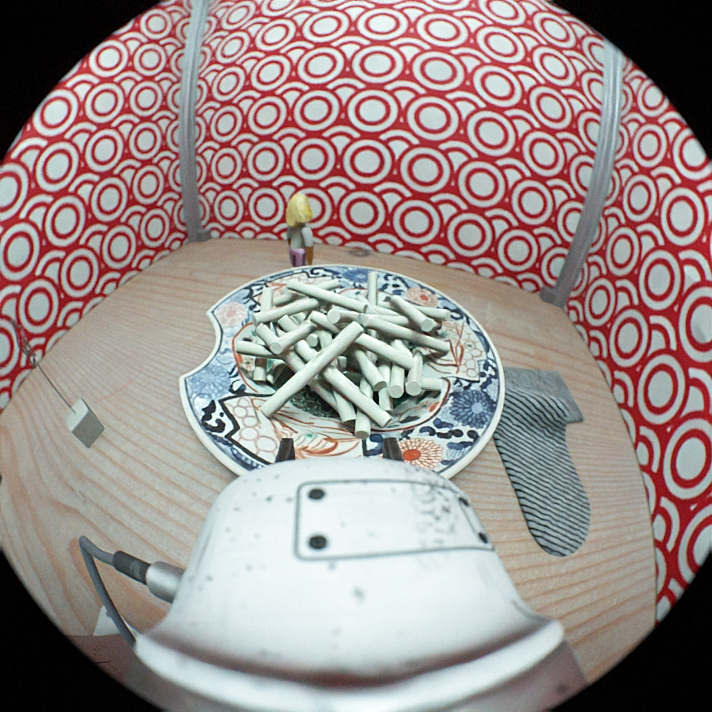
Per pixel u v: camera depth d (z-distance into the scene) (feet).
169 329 0.907
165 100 0.787
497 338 1.039
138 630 0.168
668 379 0.472
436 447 0.478
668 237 0.421
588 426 0.697
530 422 0.650
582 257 1.133
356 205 1.443
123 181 0.888
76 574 0.184
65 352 0.722
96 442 0.491
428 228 1.439
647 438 0.531
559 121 0.706
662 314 0.525
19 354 0.484
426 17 0.464
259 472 0.183
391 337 0.670
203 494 0.485
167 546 0.365
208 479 0.516
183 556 0.361
